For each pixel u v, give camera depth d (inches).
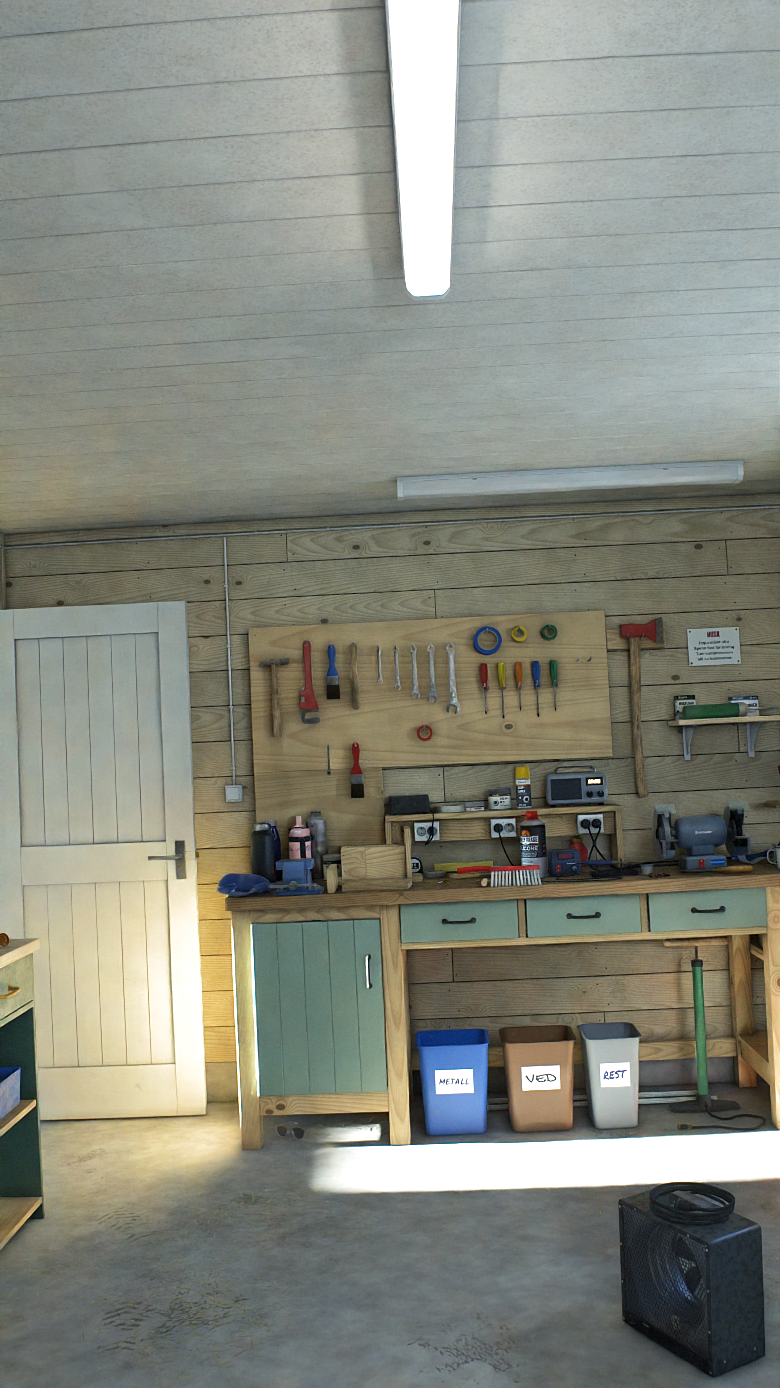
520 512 180.44
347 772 178.74
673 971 176.45
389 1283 113.16
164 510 172.01
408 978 177.91
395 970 155.53
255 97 65.08
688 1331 97.32
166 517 176.96
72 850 172.76
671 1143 149.47
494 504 178.86
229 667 181.11
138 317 97.05
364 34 59.66
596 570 180.11
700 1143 148.80
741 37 61.03
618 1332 100.99
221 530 182.07
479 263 89.50
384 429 134.72
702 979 163.75
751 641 178.63
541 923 154.59
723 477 157.08
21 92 63.14
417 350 108.80
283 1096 155.40
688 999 176.14
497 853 178.40
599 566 180.12
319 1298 110.54
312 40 59.96
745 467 161.24
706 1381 91.99
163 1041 171.67
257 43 59.97
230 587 182.14
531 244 86.43
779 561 179.11
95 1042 171.68
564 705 178.03
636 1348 98.01
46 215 77.90
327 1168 146.67
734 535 179.58
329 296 94.70
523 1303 107.54
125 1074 170.95
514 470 157.51
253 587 182.00
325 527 182.07
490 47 61.29
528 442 143.32
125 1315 108.34
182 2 56.22
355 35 59.71
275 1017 155.18
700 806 177.61
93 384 113.57
